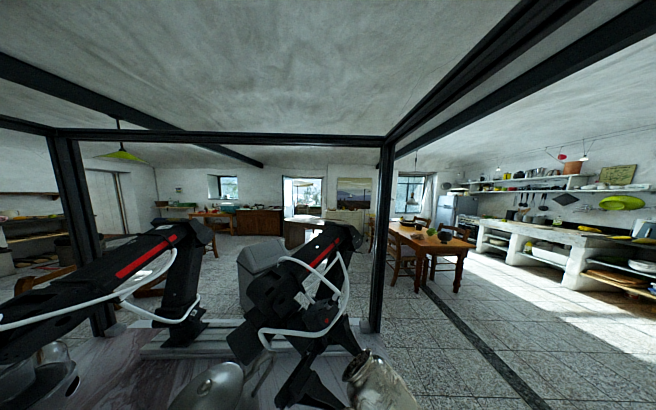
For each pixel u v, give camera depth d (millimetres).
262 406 295
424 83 1193
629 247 1621
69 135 350
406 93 1329
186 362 369
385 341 1089
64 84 1007
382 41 904
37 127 328
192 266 394
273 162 3762
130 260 261
